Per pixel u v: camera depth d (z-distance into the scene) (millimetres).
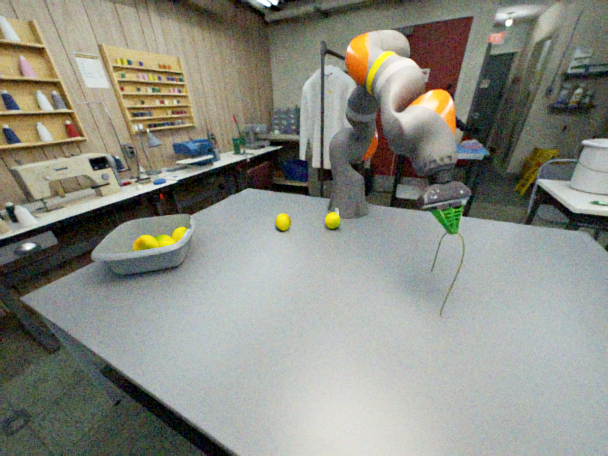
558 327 634
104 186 1630
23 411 1147
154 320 706
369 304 731
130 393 992
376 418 467
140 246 914
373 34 758
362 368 556
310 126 2060
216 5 2587
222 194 3195
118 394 1206
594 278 797
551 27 3505
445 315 683
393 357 577
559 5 3392
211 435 453
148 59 2071
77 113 1726
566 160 1848
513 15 3983
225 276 878
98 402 1176
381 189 3727
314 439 442
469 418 462
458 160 3292
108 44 1813
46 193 1378
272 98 3804
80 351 975
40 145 1580
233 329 667
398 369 551
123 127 2005
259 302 755
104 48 1752
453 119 573
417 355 579
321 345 613
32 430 1082
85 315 734
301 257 969
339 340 624
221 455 804
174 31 2237
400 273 857
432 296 751
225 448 446
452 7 2525
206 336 650
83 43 1686
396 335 631
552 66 3361
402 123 579
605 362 548
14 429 1088
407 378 532
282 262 943
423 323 662
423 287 788
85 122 1776
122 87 1905
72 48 1641
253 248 1044
